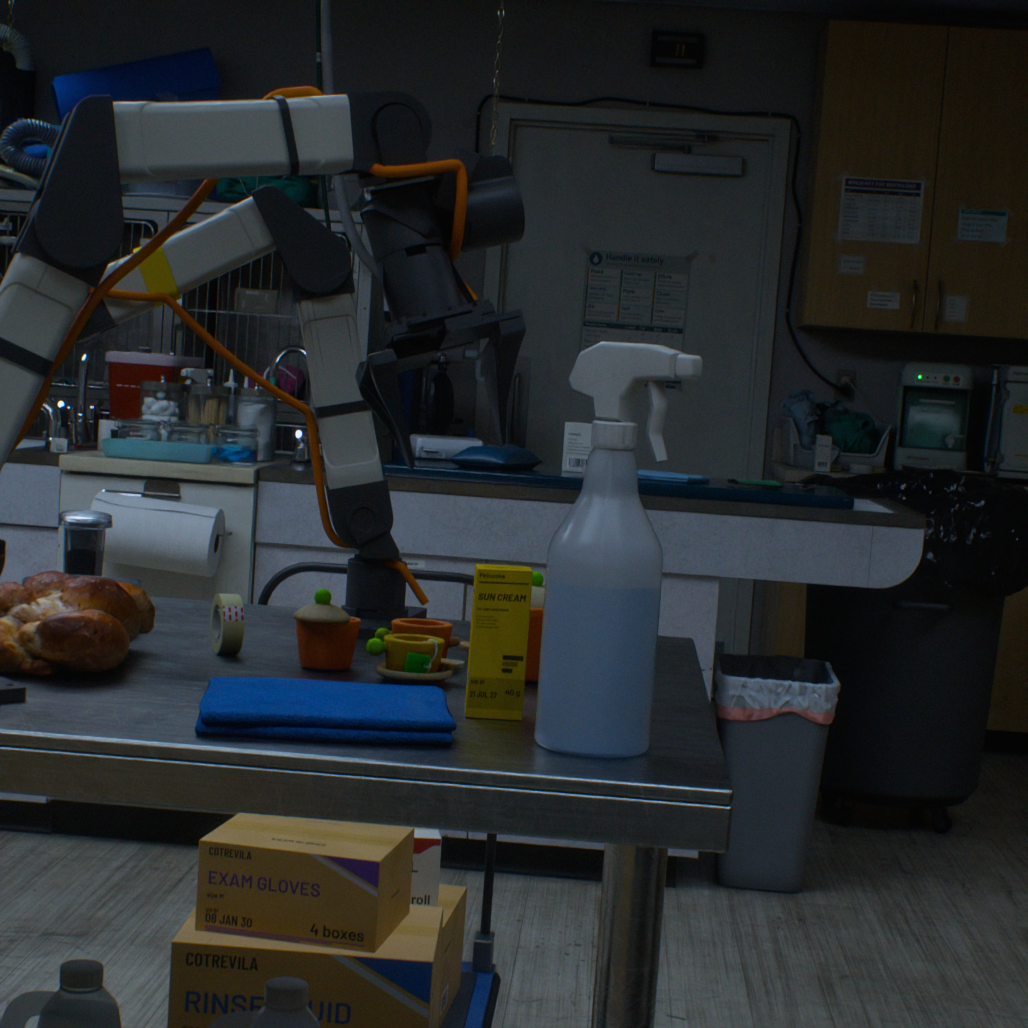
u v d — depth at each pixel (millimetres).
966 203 6309
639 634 1330
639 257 6796
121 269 1403
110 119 1324
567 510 4193
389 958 2504
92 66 6797
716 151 6749
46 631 1482
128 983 3400
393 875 2588
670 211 6776
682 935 3932
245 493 4220
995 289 6325
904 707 4894
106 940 3637
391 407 1426
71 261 1325
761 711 4255
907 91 6292
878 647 4896
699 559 4182
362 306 5981
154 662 1607
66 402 6080
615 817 1262
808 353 6709
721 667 4560
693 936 3930
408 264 1418
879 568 4157
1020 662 6141
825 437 6151
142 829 4386
